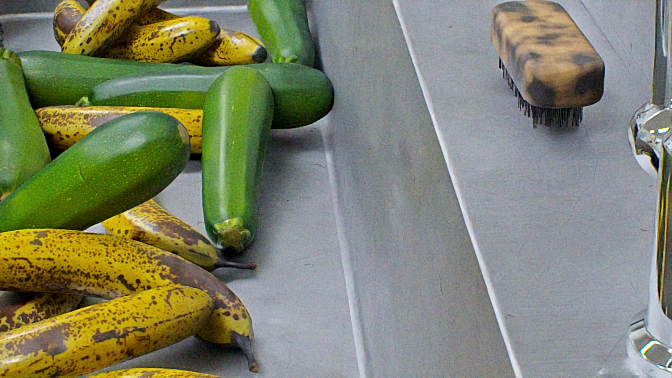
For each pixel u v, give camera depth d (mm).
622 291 546
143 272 880
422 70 747
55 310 886
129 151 849
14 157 1030
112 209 873
